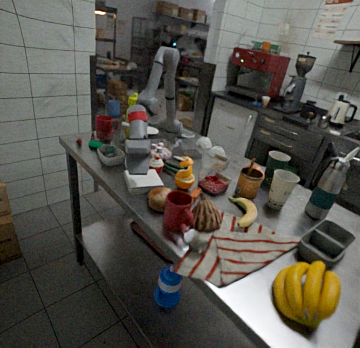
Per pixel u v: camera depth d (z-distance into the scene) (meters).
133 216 0.811
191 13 6.626
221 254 0.688
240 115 2.560
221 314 1.191
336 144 1.948
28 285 1.434
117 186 0.905
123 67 3.307
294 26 2.499
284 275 0.615
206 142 1.351
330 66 2.352
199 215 0.754
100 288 1.493
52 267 1.564
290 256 0.726
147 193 0.894
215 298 0.590
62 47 1.597
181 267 0.642
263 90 2.638
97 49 5.748
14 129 1.633
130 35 6.109
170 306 1.181
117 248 1.447
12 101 1.551
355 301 0.621
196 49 7.687
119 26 5.826
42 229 1.826
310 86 2.531
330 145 0.860
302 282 0.648
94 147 1.144
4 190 1.407
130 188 0.867
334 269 0.705
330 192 0.852
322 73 2.418
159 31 6.208
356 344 1.069
